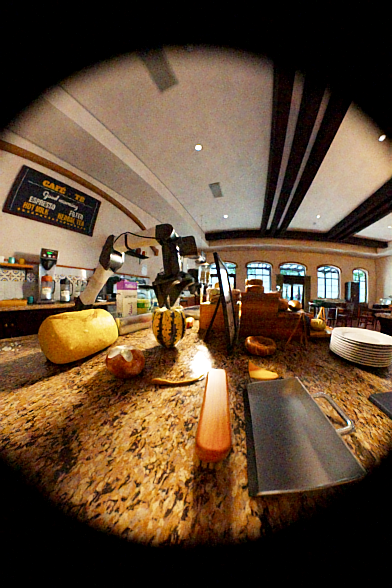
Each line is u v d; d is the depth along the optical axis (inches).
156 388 7.53
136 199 97.92
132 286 21.93
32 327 27.95
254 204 117.79
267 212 116.75
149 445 3.13
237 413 5.20
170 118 32.18
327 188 55.18
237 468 2.08
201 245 240.80
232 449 2.99
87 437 2.55
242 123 32.20
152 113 27.69
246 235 190.61
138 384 7.64
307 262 187.73
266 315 17.96
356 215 57.18
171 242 16.04
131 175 65.93
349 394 3.34
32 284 37.60
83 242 66.72
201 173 82.41
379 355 3.53
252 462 2.17
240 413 5.16
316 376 6.48
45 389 3.84
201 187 102.01
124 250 16.84
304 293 198.23
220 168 74.36
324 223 104.74
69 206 49.01
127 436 3.33
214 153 59.38
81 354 8.16
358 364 5.36
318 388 5.18
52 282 45.57
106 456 2.07
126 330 18.41
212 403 4.31
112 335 12.92
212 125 36.70
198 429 2.99
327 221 98.16
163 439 3.57
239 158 60.50
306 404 4.07
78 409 3.80
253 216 143.97
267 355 12.26
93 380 6.67
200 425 3.16
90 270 75.28
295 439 2.54
